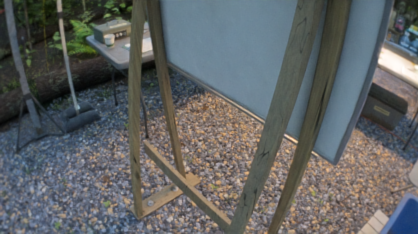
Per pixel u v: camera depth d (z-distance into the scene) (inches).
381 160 78.85
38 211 51.47
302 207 62.48
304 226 57.40
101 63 101.88
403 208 31.66
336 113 22.77
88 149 73.24
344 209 61.96
